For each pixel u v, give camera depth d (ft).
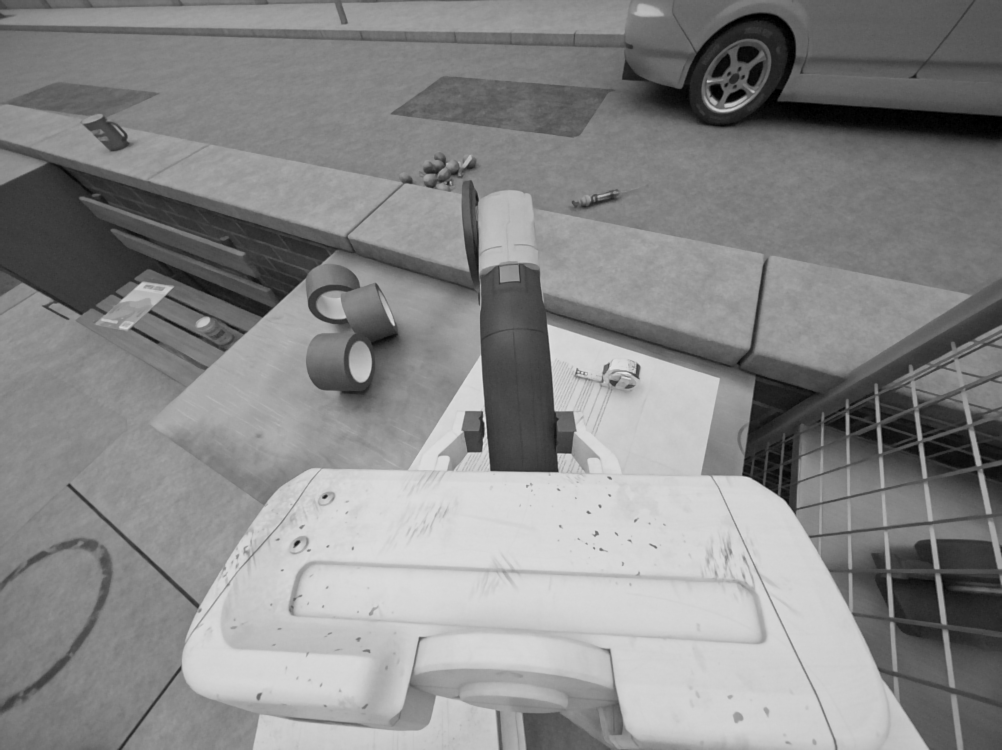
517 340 0.519
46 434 5.633
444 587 0.333
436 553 0.353
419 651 0.284
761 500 0.378
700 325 1.892
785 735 0.237
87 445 5.435
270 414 2.081
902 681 1.373
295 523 0.388
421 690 0.335
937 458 1.883
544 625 0.303
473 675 0.263
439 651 0.265
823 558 1.619
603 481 0.411
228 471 1.900
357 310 2.027
